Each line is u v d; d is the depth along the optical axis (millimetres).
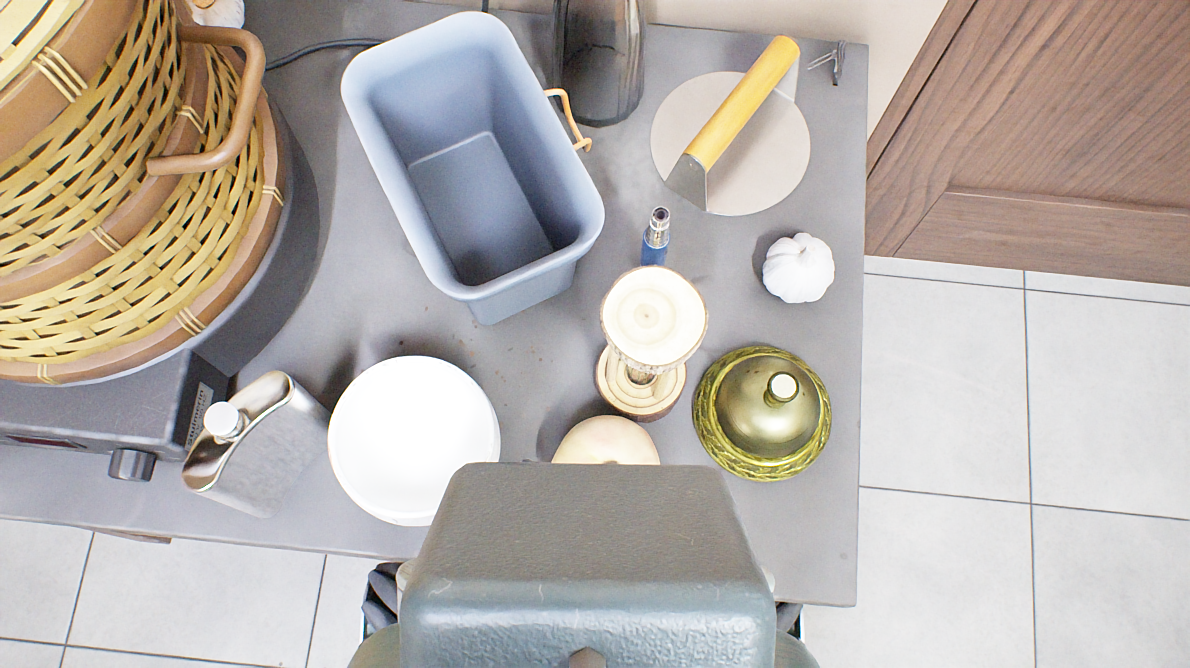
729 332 815
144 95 535
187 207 635
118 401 689
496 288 675
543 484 106
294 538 762
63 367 668
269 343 808
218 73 678
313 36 894
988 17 864
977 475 1306
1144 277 1362
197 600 1247
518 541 91
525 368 804
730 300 823
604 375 787
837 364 808
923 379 1344
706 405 777
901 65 942
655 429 790
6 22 399
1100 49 909
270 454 699
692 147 781
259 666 1227
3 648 1228
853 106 879
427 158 854
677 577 84
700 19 906
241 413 645
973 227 1267
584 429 726
